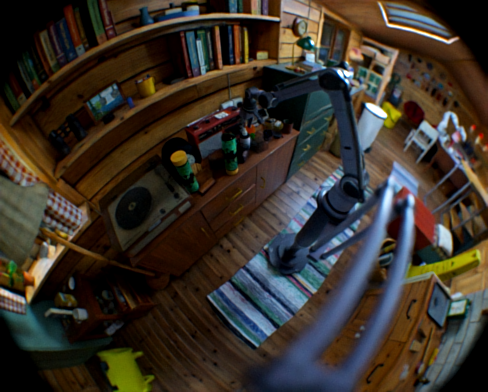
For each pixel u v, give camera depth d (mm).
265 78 991
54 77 130
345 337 782
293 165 1546
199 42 424
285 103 1046
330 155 1964
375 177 1774
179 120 814
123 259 1096
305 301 1118
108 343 745
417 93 2054
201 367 827
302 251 1238
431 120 2130
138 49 378
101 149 555
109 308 877
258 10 415
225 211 1008
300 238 870
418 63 1407
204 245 1099
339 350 703
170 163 747
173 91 498
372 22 738
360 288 86
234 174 851
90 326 492
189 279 1242
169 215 655
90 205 637
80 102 342
